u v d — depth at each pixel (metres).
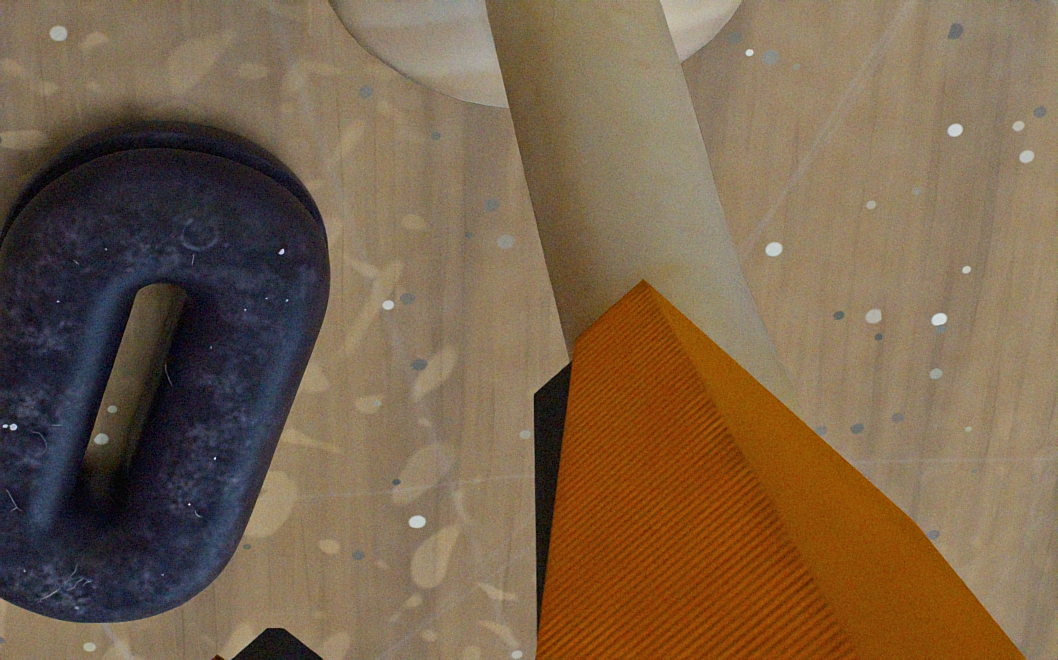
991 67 0.153
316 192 0.153
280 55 0.147
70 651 0.172
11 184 0.150
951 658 0.052
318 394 0.162
